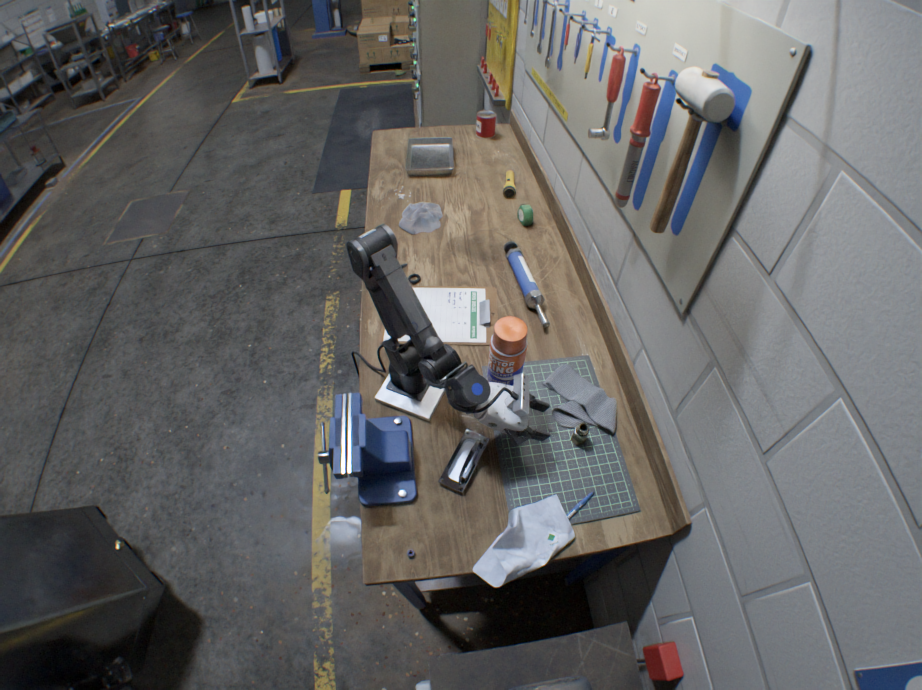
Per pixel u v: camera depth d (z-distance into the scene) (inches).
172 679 51.03
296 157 141.60
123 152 151.54
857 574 17.52
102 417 77.64
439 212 62.00
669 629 37.95
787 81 18.85
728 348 28.67
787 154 20.66
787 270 22.23
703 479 32.68
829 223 18.71
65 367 84.54
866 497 17.40
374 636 59.09
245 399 82.95
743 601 27.16
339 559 65.96
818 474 20.76
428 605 62.53
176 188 130.94
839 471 19.25
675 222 32.72
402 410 42.95
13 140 178.09
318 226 117.02
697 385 33.04
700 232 29.68
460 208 63.99
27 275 104.22
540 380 45.88
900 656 14.03
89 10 245.47
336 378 87.14
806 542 21.45
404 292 33.78
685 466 35.37
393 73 196.20
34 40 195.44
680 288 33.36
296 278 104.19
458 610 62.29
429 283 54.06
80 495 66.94
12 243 114.74
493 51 88.52
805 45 16.94
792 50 17.77
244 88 189.26
